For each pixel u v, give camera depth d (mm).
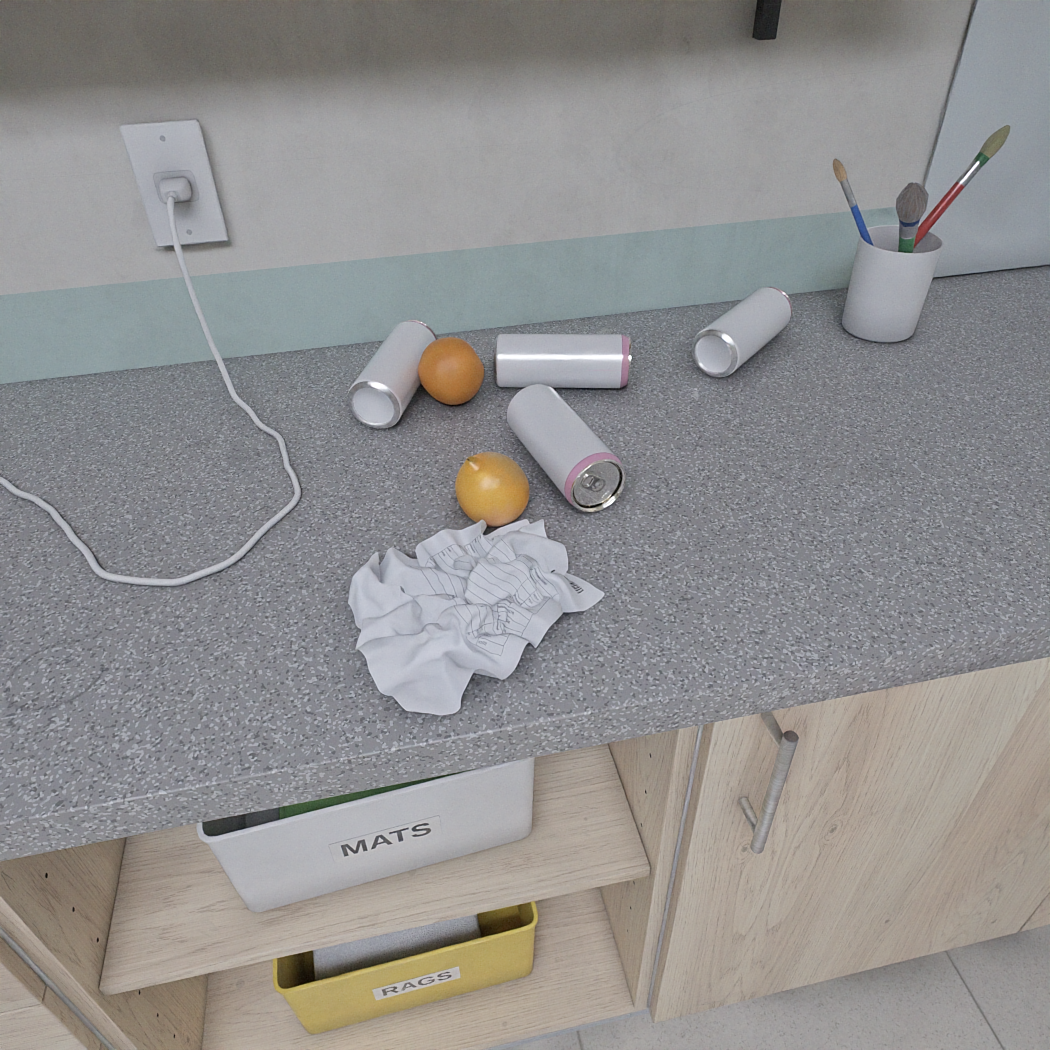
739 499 738
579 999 1091
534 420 755
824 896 937
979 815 888
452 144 881
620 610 632
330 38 798
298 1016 1020
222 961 806
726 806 759
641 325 1015
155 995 929
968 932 1117
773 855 843
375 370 819
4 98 773
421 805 796
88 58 767
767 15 844
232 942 820
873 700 698
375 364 830
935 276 1103
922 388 882
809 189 999
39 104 781
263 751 539
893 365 923
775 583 652
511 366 863
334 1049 1051
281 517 726
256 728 553
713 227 1004
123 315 921
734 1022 1217
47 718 563
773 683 581
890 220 1049
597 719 564
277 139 843
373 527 717
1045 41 935
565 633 615
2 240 848
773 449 798
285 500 751
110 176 832
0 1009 713
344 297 961
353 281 952
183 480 779
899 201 832
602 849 889
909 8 893
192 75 793
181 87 797
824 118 948
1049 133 1008
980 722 761
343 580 665
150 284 906
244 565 682
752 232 1019
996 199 1049
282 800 546
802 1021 1216
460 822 837
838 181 1000
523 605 611
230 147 838
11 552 701
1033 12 912
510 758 571
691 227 998
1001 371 907
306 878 823
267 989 1109
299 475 781
